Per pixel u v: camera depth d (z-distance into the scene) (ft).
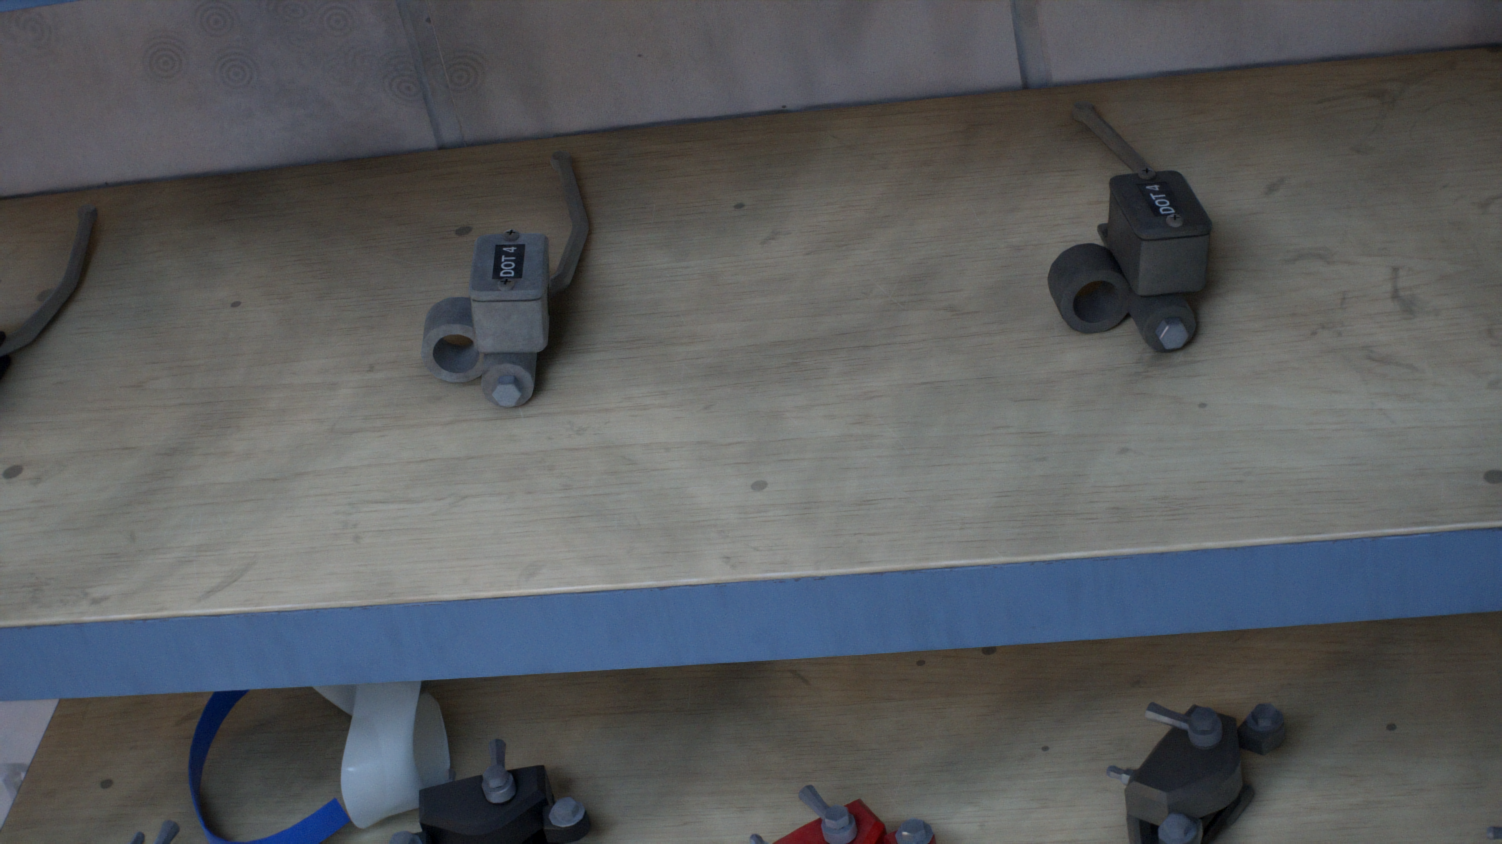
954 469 3.675
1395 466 3.498
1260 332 3.805
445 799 4.700
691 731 5.018
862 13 4.505
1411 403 3.602
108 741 5.310
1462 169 4.059
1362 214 4.007
